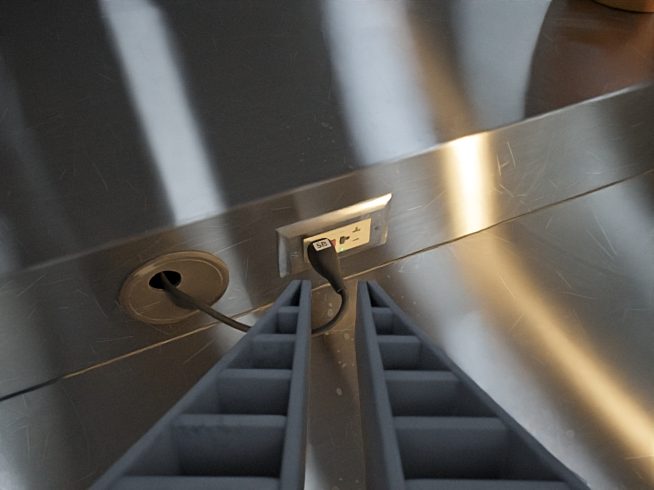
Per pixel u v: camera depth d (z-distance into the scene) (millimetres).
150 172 431
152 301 441
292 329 101
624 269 548
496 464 71
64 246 381
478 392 75
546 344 492
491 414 72
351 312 516
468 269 549
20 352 427
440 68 529
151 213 401
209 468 71
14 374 443
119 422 446
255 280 484
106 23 592
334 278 445
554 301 523
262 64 536
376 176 446
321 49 554
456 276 544
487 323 507
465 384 77
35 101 496
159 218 398
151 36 573
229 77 521
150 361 483
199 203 408
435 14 601
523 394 460
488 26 583
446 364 82
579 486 59
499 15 599
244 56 546
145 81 517
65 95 502
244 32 578
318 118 477
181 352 489
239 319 511
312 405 455
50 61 541
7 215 401
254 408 81
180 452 70
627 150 586
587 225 588
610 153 576
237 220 416
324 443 434
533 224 590
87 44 563
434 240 560
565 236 578
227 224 415
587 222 591
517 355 485
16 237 386
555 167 551
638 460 424
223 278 457
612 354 485
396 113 481
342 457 426
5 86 512
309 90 506
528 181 550
